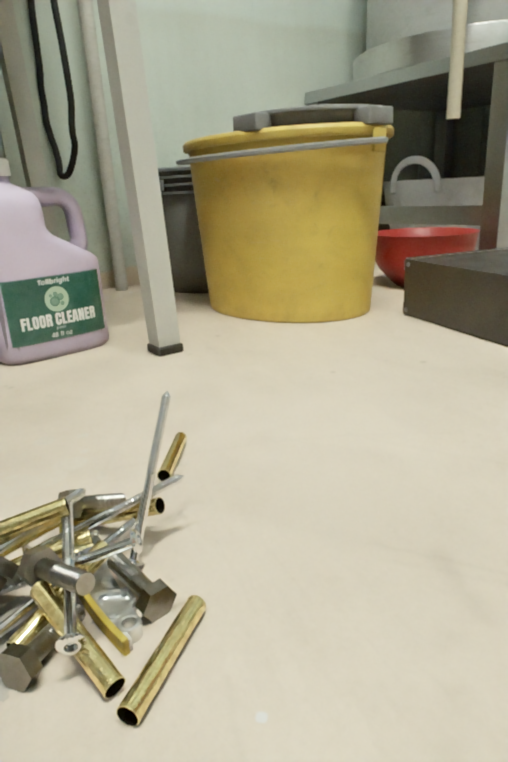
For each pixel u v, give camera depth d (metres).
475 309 0.699
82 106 1.114
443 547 0.307
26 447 0.458
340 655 0.240
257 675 0.232
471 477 0.377
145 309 0.694
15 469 0.422
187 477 0.397
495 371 0.580
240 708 0.218
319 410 0.503
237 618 0.264
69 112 0.960
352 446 0.431
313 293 0.806
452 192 1.260
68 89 0.946
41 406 0.548
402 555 0.302
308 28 1.375
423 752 0.197
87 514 0.333
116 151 1.175
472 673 0.228
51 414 0.526
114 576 0.297
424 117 1.687
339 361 0.640
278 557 0.306
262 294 0.832
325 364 0.632
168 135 1.232
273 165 0.748
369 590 0.277
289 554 0.308
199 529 0.335
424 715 0.211
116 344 0.763
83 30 1.031
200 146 0.811
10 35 0.877
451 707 0.214
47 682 0.234
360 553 0.305
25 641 0.245
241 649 0.246
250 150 0.735
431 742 0.201
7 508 0.369
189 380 0.601
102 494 0.350
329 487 0.374
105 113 1.086
